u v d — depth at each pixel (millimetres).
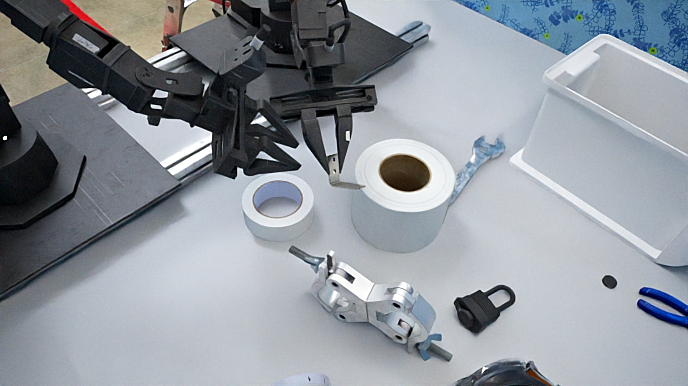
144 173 828
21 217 748
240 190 874
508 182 913
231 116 598
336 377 669
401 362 686
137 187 808
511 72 1137
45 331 692
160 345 687
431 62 1148
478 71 1133
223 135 600
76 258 771
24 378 648
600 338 720
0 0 503
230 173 585
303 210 802
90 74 547
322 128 987
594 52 869
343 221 839
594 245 828
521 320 734
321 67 672
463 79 1111
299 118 723
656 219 780
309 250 799
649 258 814
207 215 836
